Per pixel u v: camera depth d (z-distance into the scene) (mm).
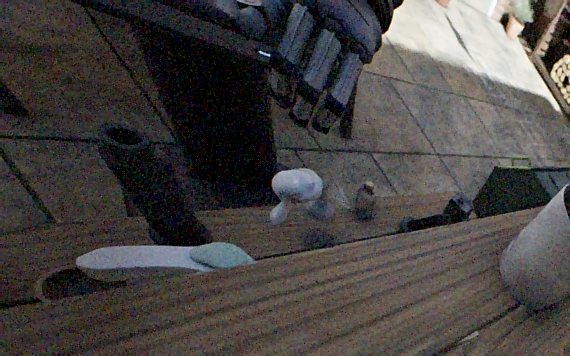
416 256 197
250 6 206
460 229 234
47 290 339
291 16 230
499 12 4029
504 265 237
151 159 268
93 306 103
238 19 197
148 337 108
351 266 166
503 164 2765
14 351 90
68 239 378
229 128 899
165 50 696
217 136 907
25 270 348
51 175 952
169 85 756
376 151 1850
